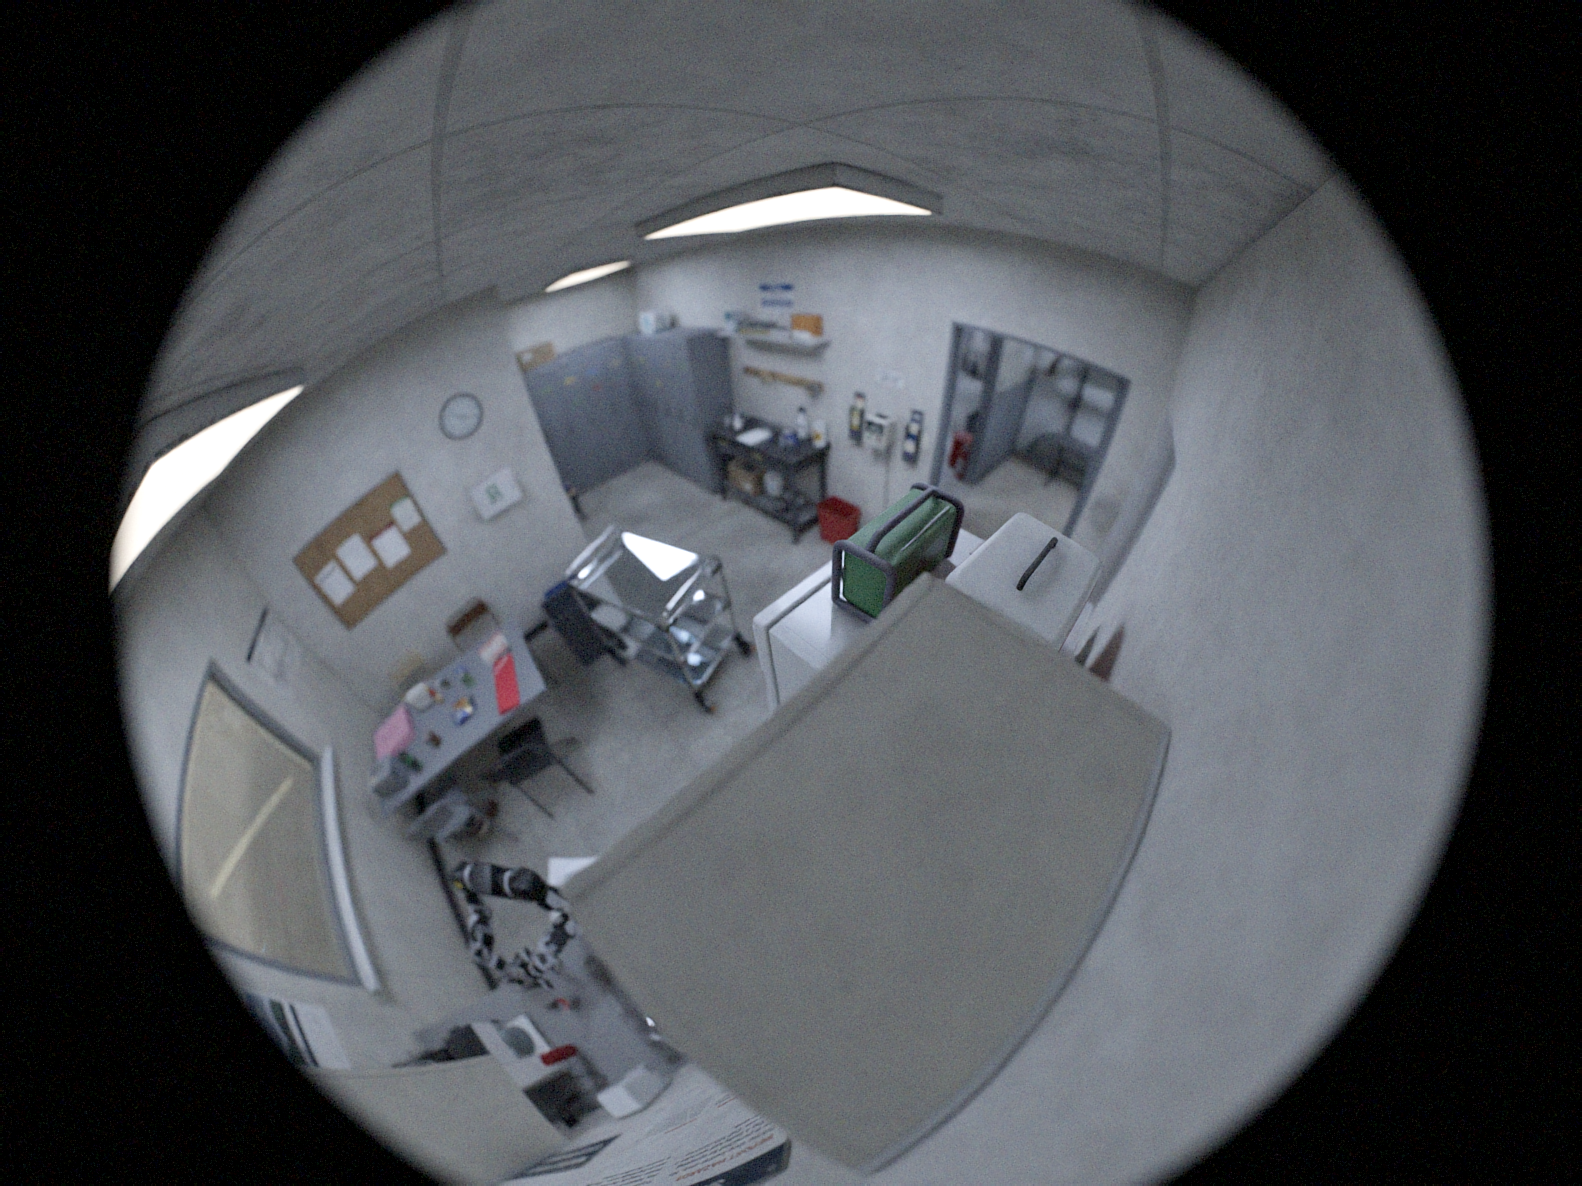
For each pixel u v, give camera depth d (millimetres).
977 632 358
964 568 682
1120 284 1112
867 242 1906
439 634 2297
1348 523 80
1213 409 483
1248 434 287
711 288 3085
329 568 1352
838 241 2022
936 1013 148
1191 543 445
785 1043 140
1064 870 203
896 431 2770
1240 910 65
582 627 2646
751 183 772
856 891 215
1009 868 213
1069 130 199
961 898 204
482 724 1704
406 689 2166
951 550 1053
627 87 162
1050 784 252
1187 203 221
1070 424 4223
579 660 2900
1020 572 671
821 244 2114
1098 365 1480
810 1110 100
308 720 1046
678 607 2057
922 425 2573
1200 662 272
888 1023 147
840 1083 116
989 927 186
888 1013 152
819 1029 147
